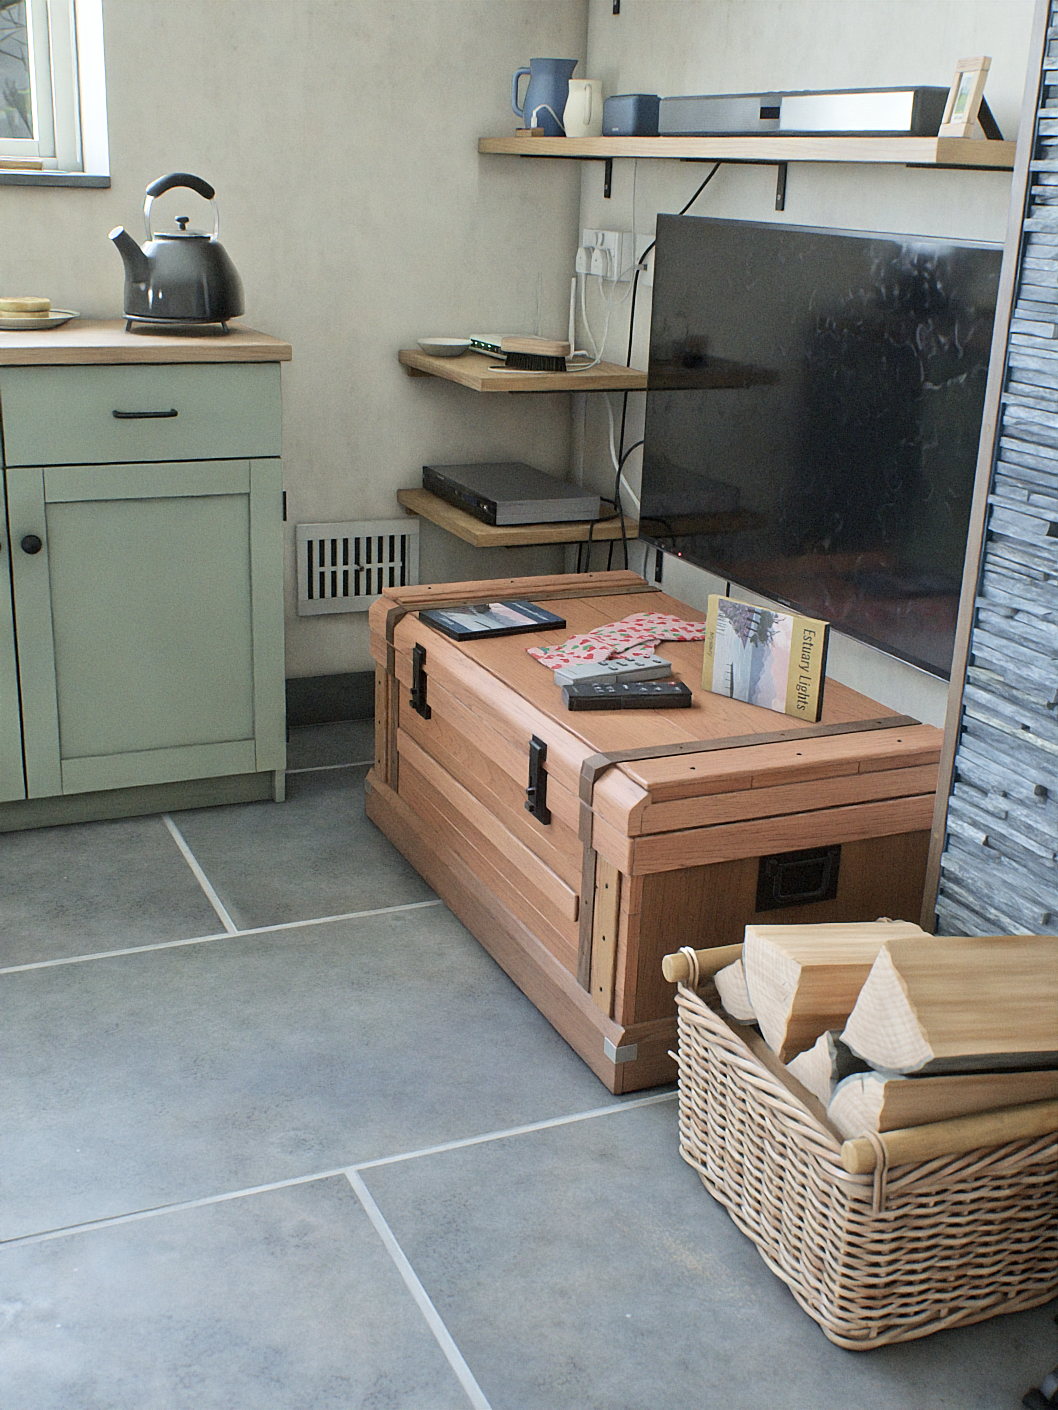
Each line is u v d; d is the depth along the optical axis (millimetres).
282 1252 1672
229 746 2742
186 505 2593
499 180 3054
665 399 2746
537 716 2122
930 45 2150
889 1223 1505
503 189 3062
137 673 2645
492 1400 1482
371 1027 2112
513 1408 1474
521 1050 2071
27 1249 1662
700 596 2858
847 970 1665
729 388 2553
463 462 3200
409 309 3059
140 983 2202
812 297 2322
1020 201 1664
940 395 2083
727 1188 1748
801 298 2347
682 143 2336
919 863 2079
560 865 2078
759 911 1989
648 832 1881
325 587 3151
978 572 1786
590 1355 1543
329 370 3031
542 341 2792
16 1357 1513
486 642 2415
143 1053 2031
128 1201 1744
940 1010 1502
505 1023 2134
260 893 2483
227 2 2760
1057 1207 1601
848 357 2257
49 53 2927
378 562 3187
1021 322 1684
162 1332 1552
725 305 2540
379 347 3057
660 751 1982
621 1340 1564
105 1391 1476
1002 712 1771
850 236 2225
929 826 2058
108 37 2701
